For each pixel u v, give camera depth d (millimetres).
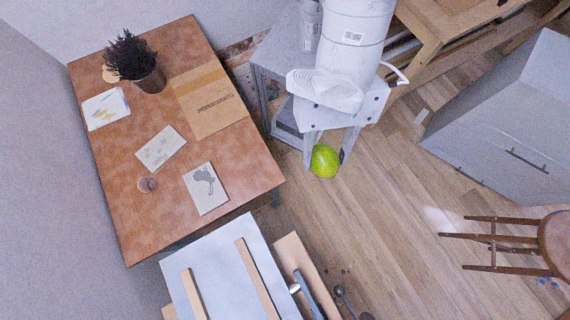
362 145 1667
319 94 240
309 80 244
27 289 440
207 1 1016
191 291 624
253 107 1741
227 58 1333
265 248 676
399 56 1551
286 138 1530
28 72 732
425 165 1612
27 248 476
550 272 944
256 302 632
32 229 504
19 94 654
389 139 1678
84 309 525
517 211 1504
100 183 794
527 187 1361
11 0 714
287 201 1543
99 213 719
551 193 1289
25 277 447
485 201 1527
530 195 1396
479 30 1609
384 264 1412
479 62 1889
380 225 1486
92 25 877
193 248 678
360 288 1372
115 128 828
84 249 603
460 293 1357
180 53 933
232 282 648
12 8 730
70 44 895
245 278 651
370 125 1624
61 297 491
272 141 1685
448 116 1429
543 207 1511
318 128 321
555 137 1037
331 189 1565
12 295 414
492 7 887
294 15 973
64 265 532
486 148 1311
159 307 764
